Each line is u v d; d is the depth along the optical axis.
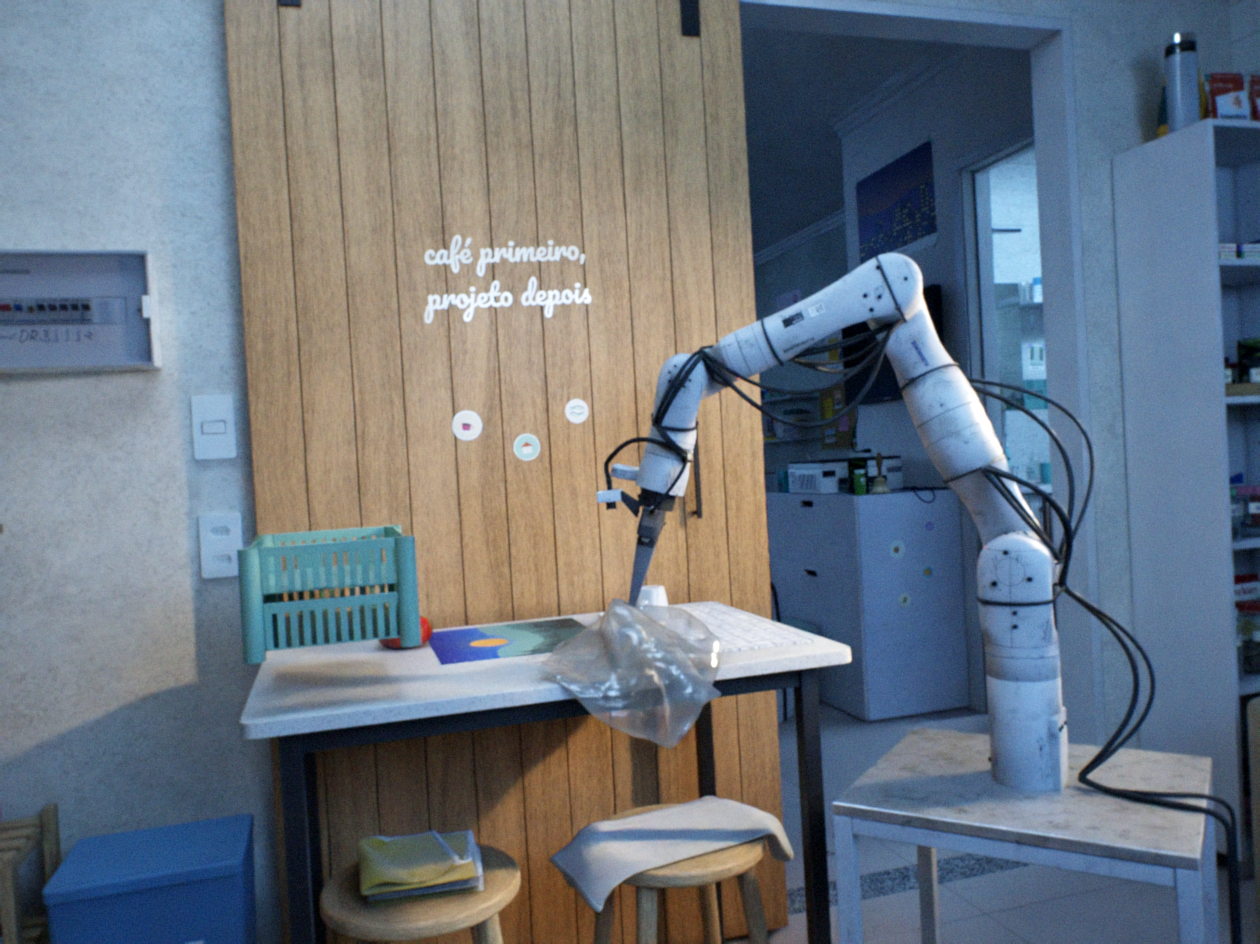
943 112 3.853
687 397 1.407
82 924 1.585
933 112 3.915
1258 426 2.585
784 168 5.303
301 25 1.881
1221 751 2.302
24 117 1.807
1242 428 2.620
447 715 1.390
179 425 1.882
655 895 1.495
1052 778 1.262
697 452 2.083
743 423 2.148
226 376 1.907
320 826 1.891
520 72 2.005
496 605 1.990
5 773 1.797
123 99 1.854
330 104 1.897
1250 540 2.299
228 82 1.908
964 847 1.176
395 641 1.706
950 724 3.695
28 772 1.808
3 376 1.796
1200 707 2.351
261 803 1.925
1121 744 1.259
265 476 1.862
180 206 1.883
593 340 2.049
